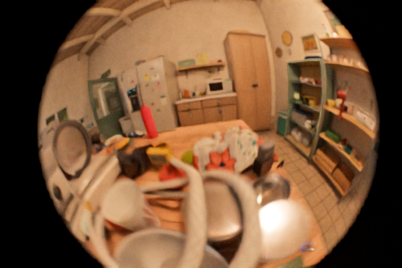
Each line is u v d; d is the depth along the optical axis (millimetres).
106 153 403
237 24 1625
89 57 1418
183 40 1822
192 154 267
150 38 1702
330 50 401
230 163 226
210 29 1713
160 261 63
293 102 1541
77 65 976
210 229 68
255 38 1412
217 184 123
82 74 1398
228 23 1625
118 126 2222
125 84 1489
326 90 699
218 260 54
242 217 76
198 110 1911
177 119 2049
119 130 2252
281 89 2073
